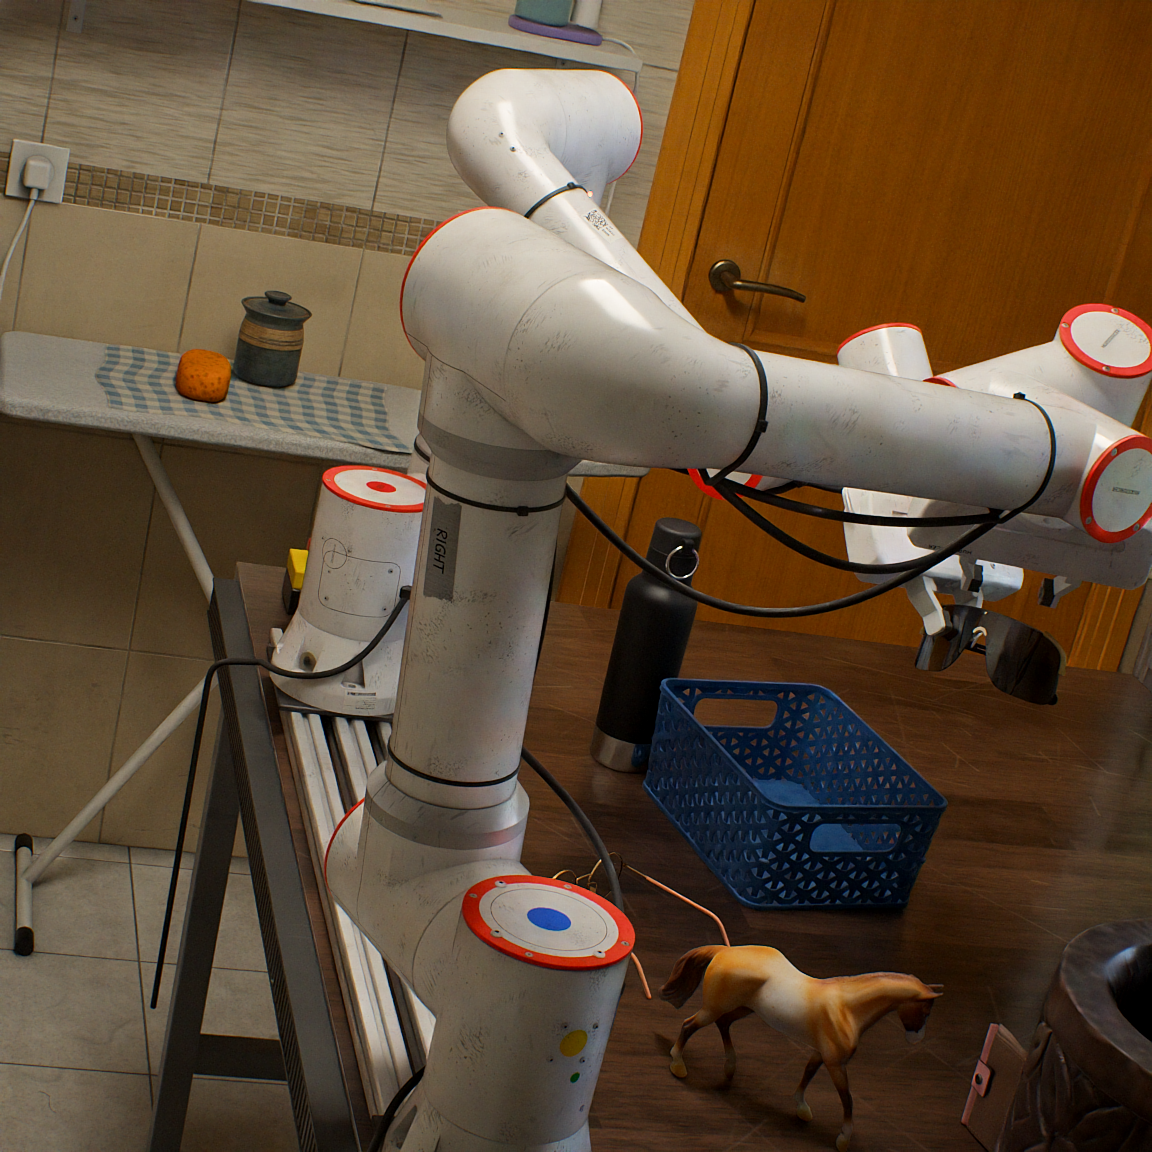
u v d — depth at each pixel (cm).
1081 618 397.1
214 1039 286.3
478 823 155.0
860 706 266.0
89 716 362.2
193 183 333.7
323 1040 175.9
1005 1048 179.5
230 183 335.0
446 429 144.9
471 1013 147.3
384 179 339.9
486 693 151.9
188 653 361.9
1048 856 237.8
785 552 380.1
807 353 366.5
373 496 220.6
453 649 150.6
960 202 363.2
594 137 216.6
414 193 341.8
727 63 344.0
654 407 133.8
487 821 155.4
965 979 208.0
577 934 148.7
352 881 160.4
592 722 244.6
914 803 221.1
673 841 221.9
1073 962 143.3
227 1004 335.0
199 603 359.1
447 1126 150.1
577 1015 146.5
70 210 331.1
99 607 355.6
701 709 254.6
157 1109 285.5
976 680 282.8
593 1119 173.4
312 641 224.1
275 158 335.0
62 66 322.9
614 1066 181.2
